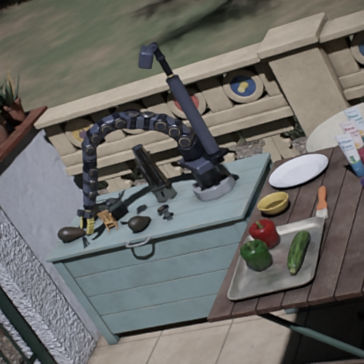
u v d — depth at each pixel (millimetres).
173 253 3852
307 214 2979
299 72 3772
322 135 3691
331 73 3756
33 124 4312
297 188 3163
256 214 3124
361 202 2902
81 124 4277
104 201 4308
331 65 3784
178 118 4152
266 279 2740
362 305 3704
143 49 3548
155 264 3911
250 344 3792
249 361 3695
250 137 4088
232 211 3682
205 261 3832
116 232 3965
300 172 3245
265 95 3981
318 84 3781
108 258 3959
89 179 3828
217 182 3835
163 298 4008
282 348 3679
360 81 3784
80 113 4186
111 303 4104
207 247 3788
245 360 3712
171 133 3758
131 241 3846
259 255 2752
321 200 2985
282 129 4024
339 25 3701
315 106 3840
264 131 4052
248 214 3719
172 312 4041
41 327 4024
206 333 3995
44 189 4284
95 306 4139
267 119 3968
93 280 4054
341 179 3088
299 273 2694
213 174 3836
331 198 3005
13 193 4085
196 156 3790
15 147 4183
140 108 4141
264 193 3235
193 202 3904
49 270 4157
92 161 3789
